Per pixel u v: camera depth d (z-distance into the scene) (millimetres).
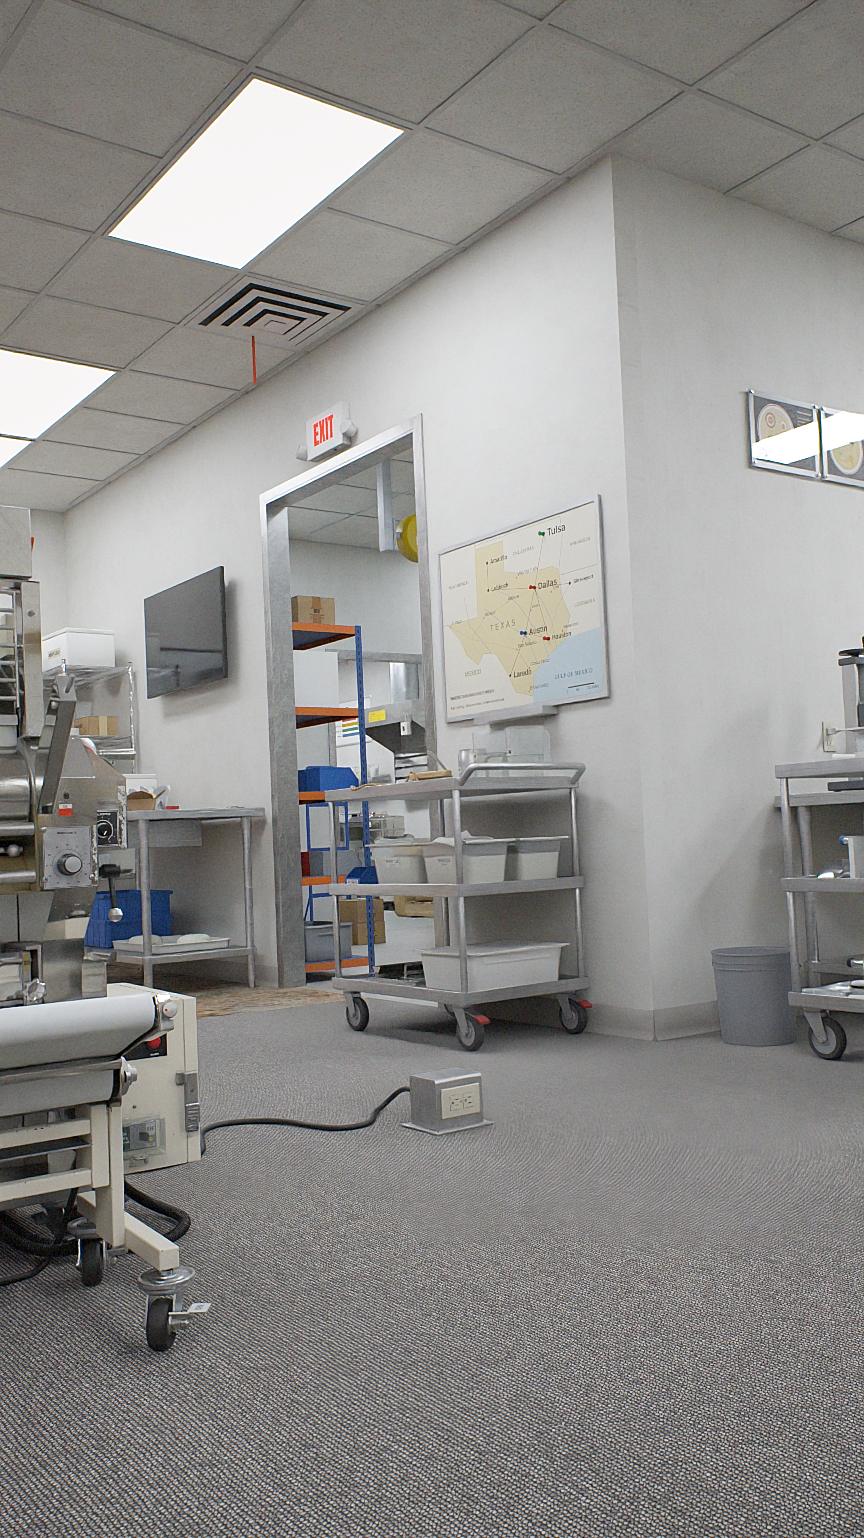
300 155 4327
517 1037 4456
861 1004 3654
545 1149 2869
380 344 5564
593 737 4495
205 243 4919
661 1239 2213
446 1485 1414
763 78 4030
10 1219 2274
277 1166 2824
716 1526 1312
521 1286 2013
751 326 4784
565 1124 3104
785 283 4914
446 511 5186
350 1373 1717
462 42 3775
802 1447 1468
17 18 3596
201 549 7008
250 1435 1553
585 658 4507
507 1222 2345
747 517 4706
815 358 4993
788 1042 4102
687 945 4386
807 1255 2105
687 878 4407
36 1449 1547
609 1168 2687
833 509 5002
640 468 4400
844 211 4921
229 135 4191
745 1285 1980
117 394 6513
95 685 8279
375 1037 4596
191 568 7112
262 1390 1677
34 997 2234
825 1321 1828
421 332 5316
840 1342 1754
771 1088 3428
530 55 3852
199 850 7062
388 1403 1621
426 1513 1358
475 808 5046
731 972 4116
